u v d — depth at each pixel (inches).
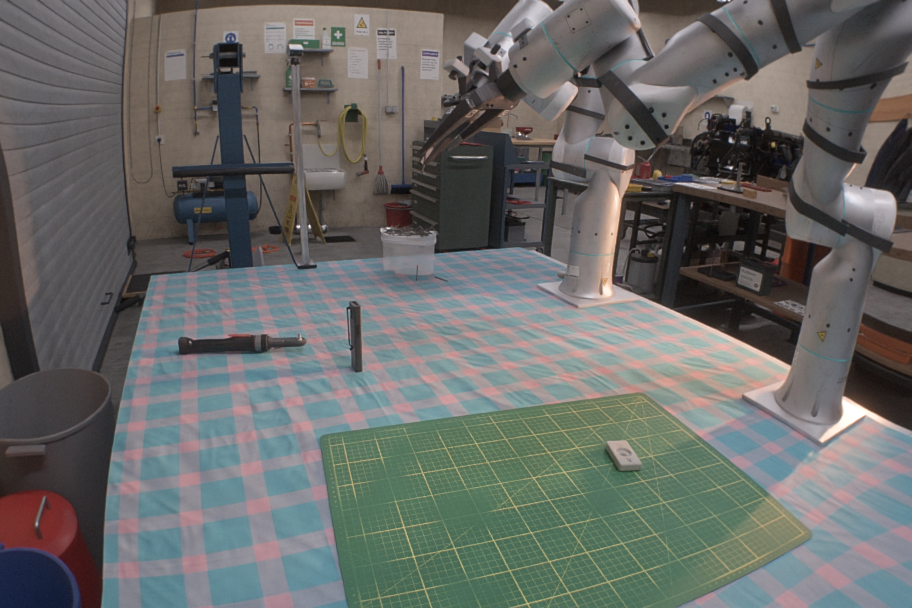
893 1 24.66
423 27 218.43
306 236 68.31
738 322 130.89
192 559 23.75
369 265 71.31
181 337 44.22
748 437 34.63
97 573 42.48
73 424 59.20
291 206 198.95
